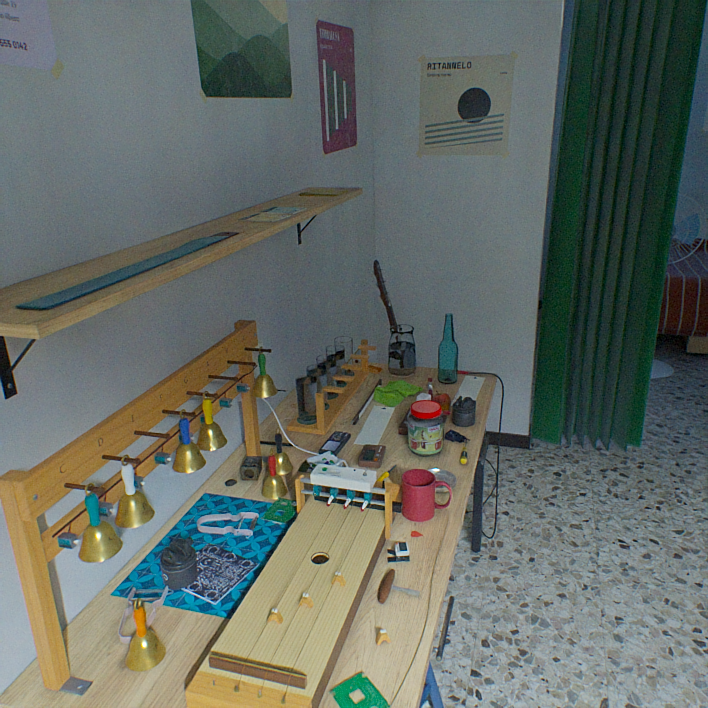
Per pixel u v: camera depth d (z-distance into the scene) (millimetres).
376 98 2967
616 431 3267
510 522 2768
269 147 1978
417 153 2996
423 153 2988
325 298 2568
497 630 2217
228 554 1438
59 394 1212
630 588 2393
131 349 1403
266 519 1551
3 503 1011
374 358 3378
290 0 2052
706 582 2419
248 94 1825
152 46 1403
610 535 2677
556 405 3228
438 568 1380
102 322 1308
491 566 2514
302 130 2215
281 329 2169
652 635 2191
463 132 2906
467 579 2449
